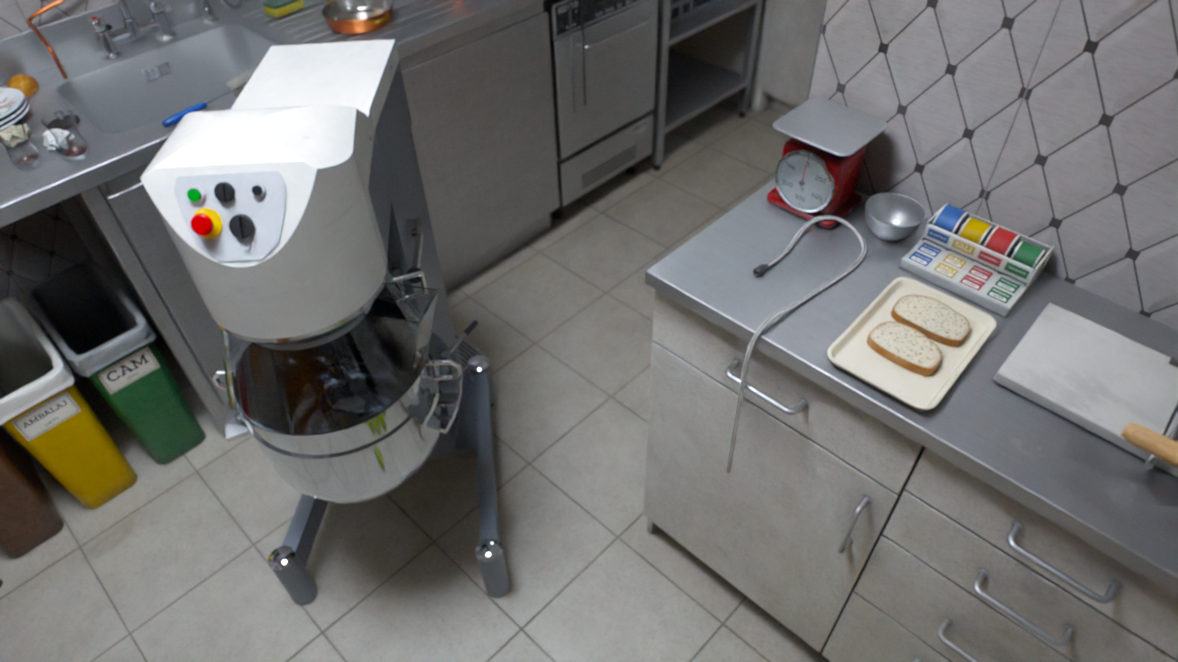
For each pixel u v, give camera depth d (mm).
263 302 1058
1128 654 959
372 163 1206
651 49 2630
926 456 1035
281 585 1793
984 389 1029
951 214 1208
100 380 1782
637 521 1897
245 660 1664
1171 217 1031
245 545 1873
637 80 2659
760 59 3231
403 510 1937
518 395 2209
